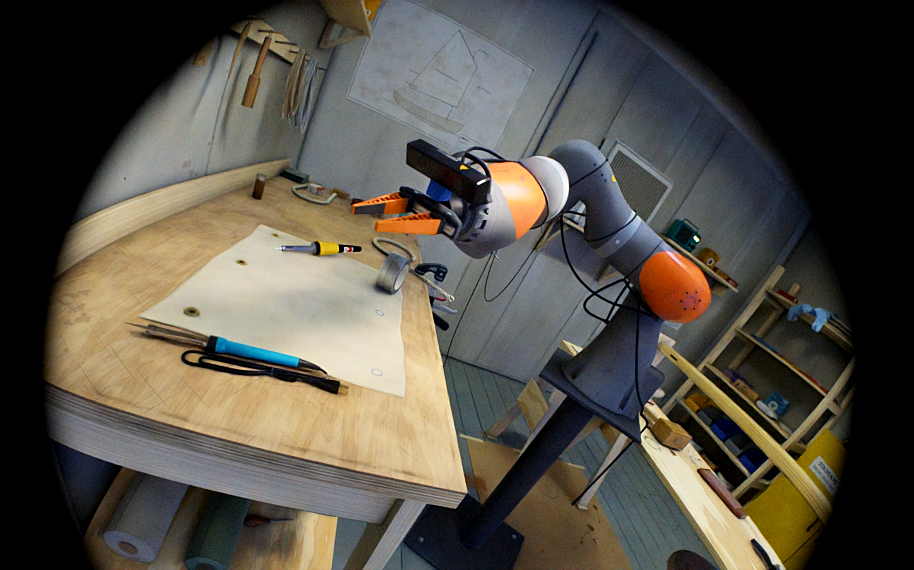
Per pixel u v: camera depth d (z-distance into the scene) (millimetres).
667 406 3094
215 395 454
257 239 909
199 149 849
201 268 678
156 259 632
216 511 834
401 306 971
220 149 971
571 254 2492
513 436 2335
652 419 1293
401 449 534
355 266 1062
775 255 2668
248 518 919
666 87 1921
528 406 1843
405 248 1450
